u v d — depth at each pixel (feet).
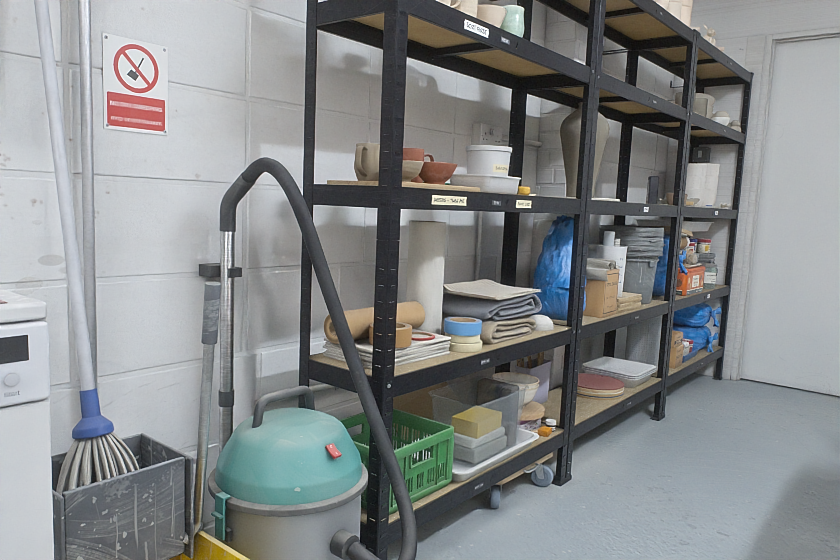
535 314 8.147
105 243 4.766
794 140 12.271
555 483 7.772
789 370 12.591
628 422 10.166
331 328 5.551
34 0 4.006
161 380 5.235
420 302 6.327
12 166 4.246
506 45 5.833
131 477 3.753
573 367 7.676
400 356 5.501
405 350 5.513
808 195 12.190
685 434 9.727
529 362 8.686
